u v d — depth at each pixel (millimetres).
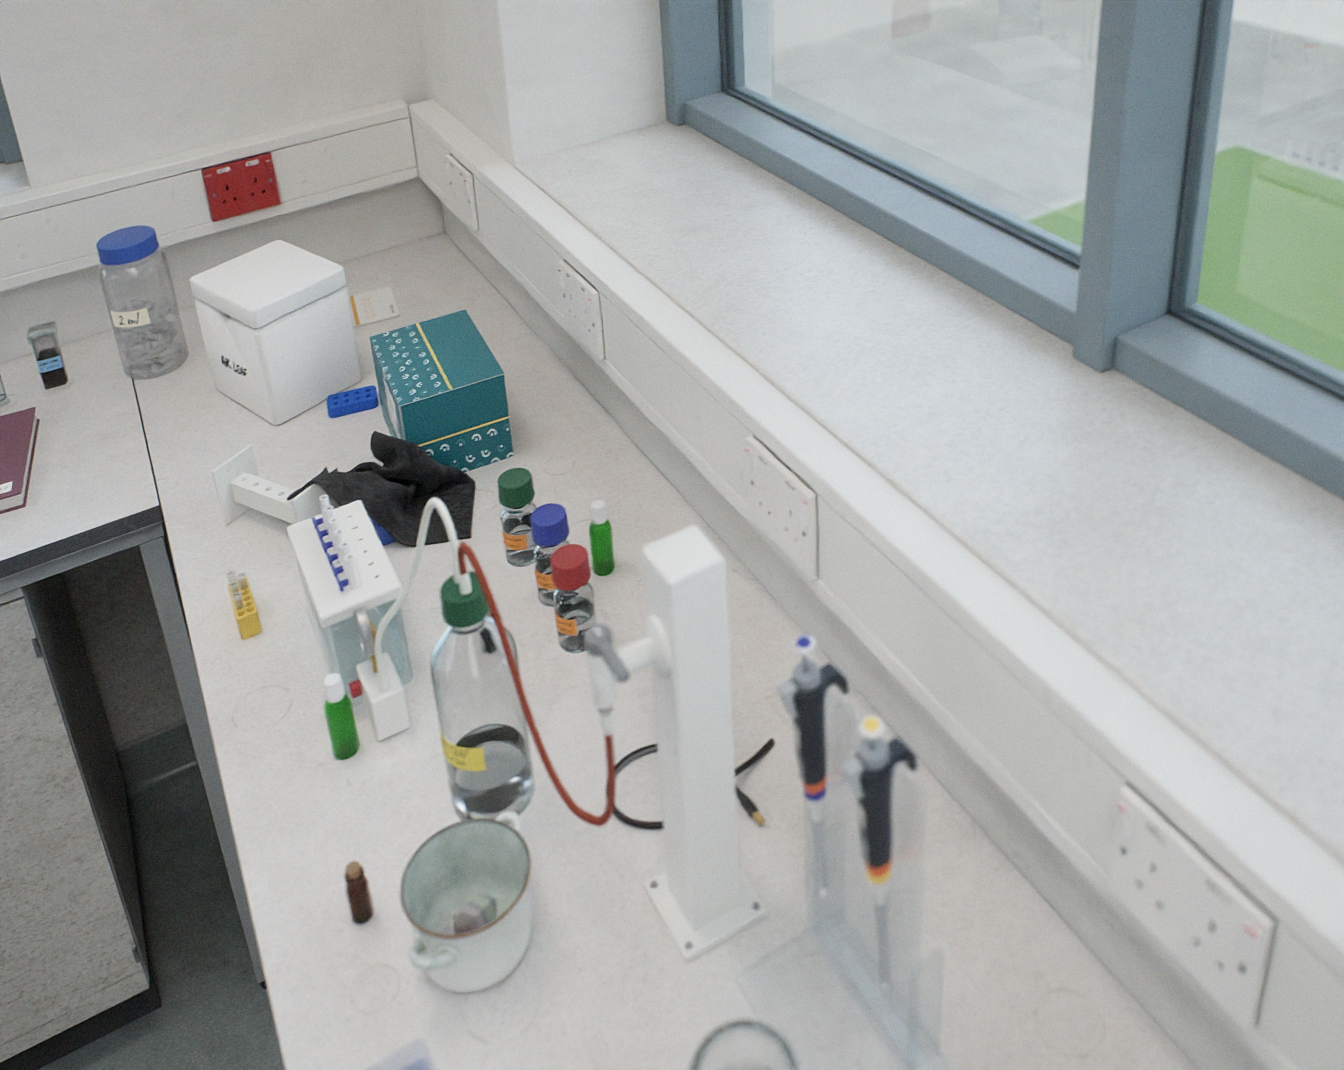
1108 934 1148
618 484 1915
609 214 2008
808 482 1364
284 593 1759
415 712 1532
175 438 2159
